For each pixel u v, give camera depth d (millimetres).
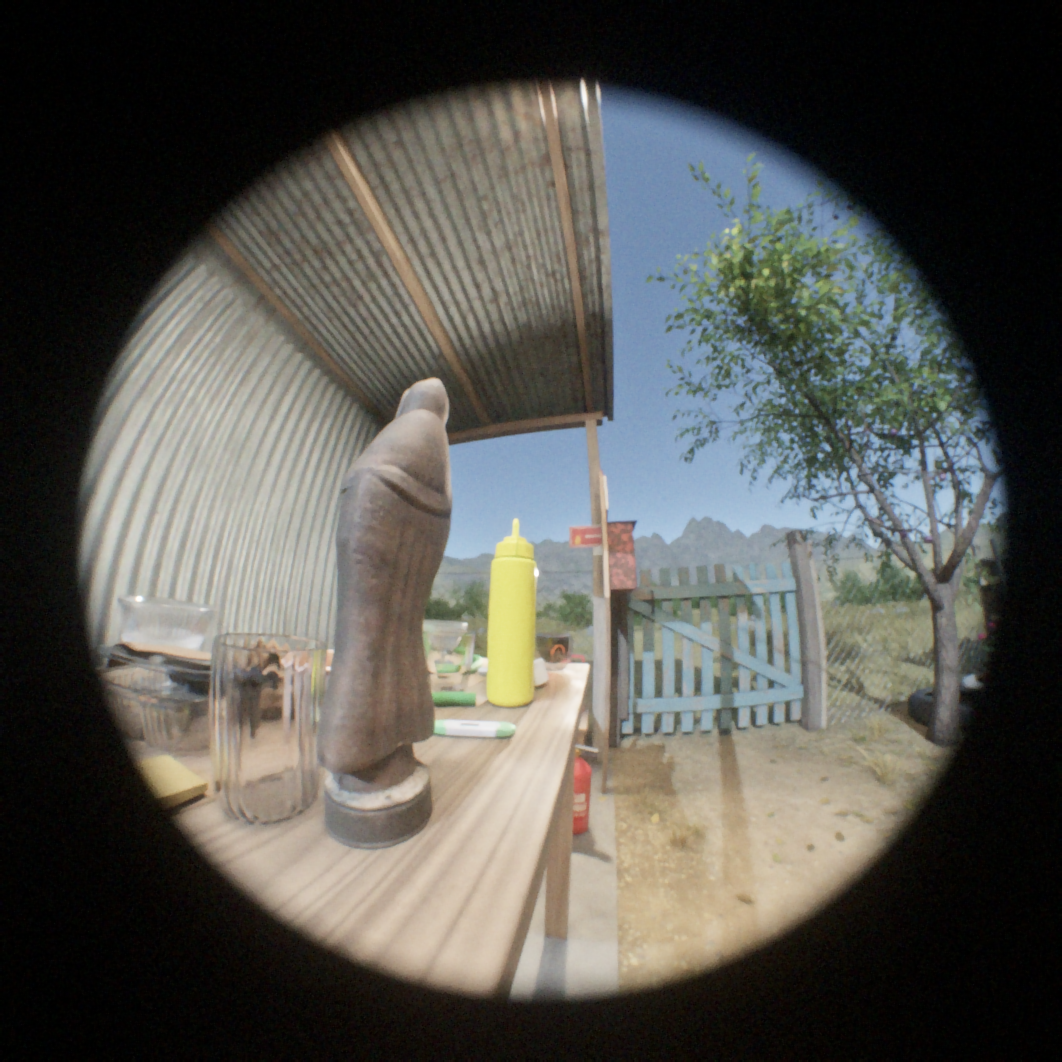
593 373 1683
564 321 1342
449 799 134
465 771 169
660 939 321
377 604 126
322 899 50
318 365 1321
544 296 1200
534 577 384
